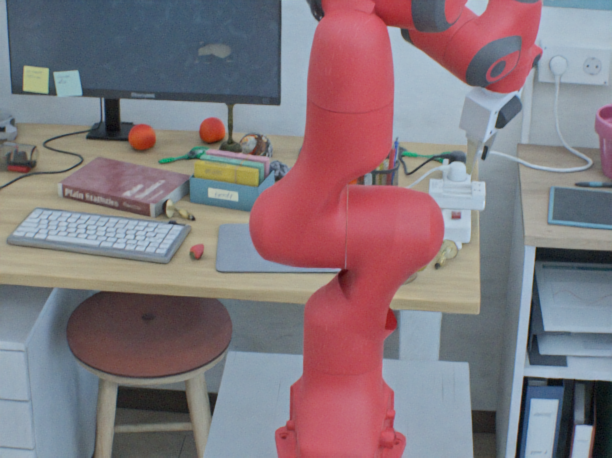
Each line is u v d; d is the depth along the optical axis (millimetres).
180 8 2675
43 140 3013
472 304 2394
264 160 2722
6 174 2849
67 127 3081
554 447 2875
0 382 2614
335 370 1913
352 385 1921
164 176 2777
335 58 1708
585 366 2783
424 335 2817
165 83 2742
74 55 2737
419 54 2994
